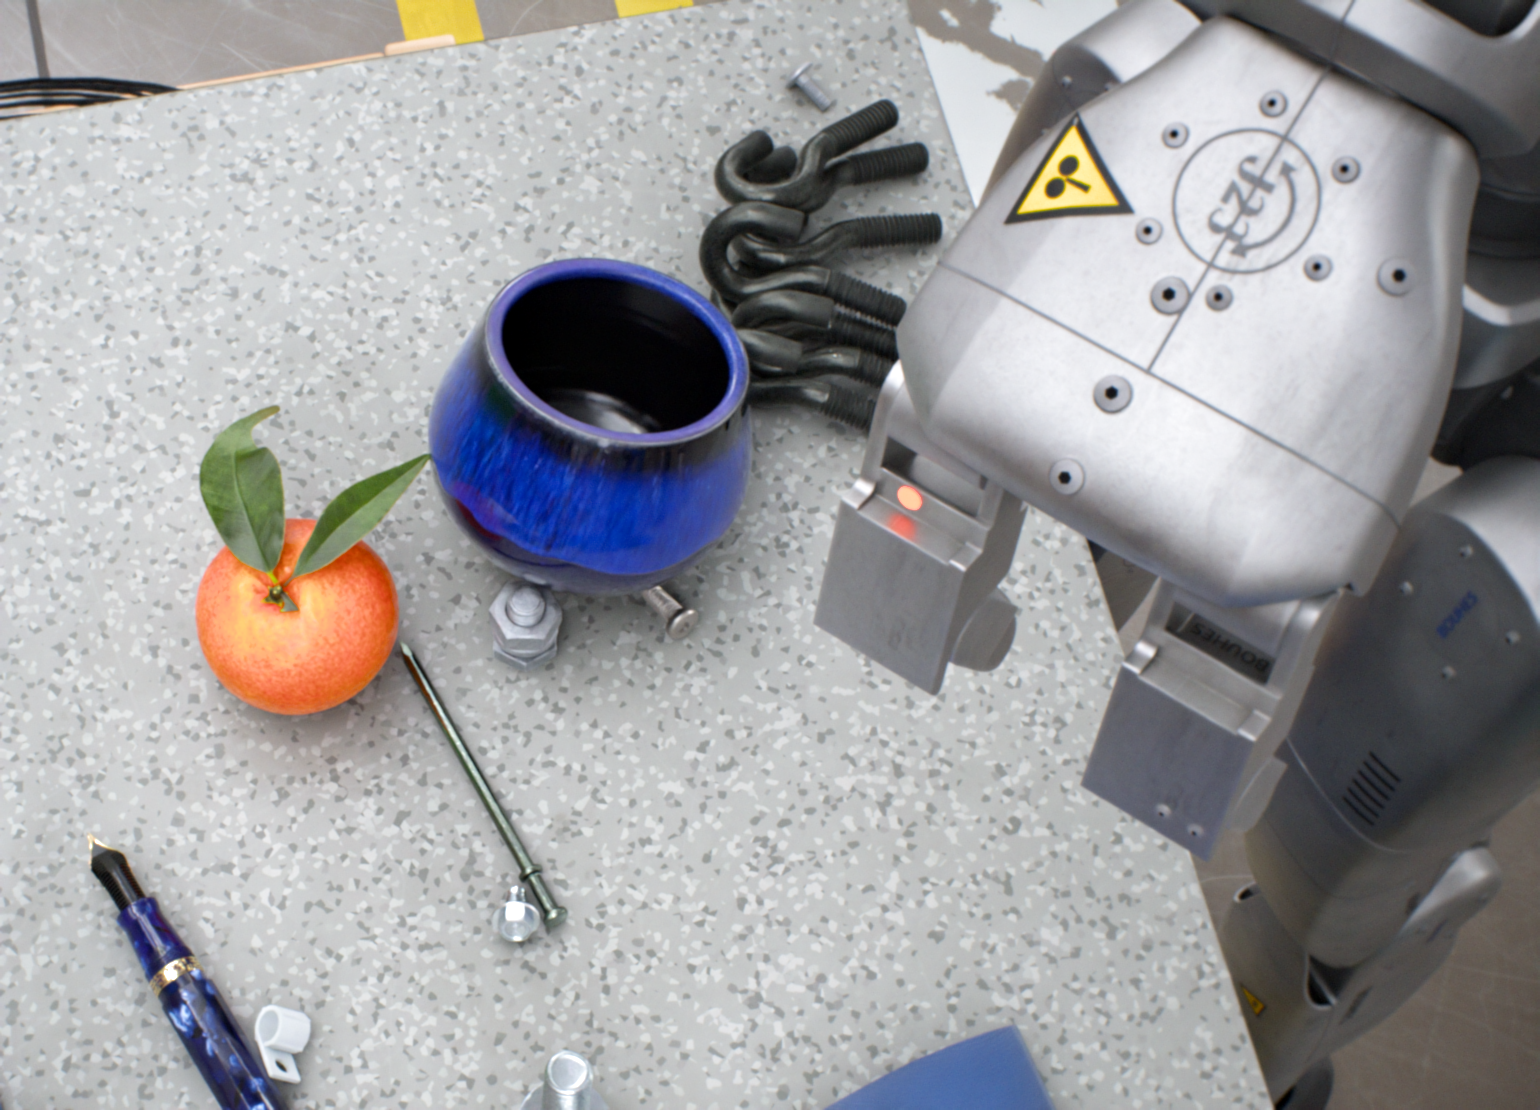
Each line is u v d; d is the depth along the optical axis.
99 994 0.815
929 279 0.528
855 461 0.886
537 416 0.801
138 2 2.073
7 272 0.913
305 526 0.829
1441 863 1.278
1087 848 0.835
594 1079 0.806
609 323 0.864
